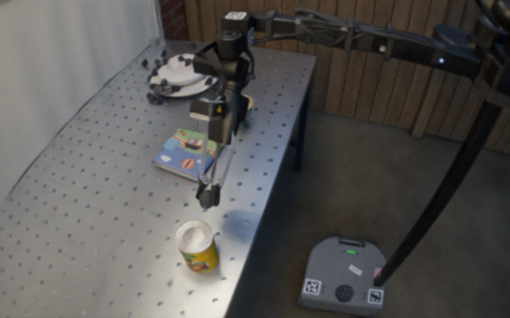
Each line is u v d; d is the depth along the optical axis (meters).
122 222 0.704
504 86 0.418
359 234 1.450
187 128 0.953
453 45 0.487
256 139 0.915
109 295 0.563
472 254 1.297
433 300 1.153
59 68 0.888
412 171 1.736
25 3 0.651
